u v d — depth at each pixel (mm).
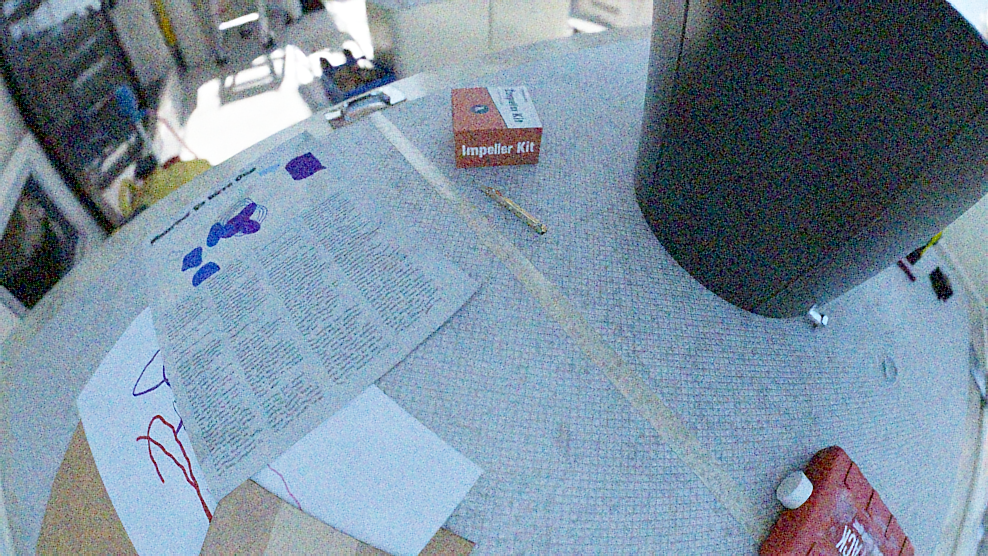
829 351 213
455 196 289
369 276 243
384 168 309
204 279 236
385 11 1230
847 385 195
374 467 172
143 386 179
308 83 1735
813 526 121
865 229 123
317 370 202
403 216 276
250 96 1700
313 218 274
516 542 155
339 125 349
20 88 242
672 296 241
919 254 255
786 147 131
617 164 320
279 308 226
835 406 187
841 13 71
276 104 1616
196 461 158
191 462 157
